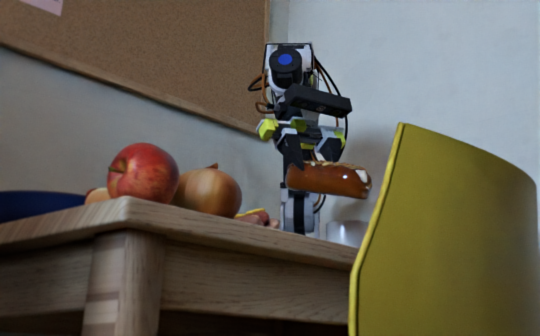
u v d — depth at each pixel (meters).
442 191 0.714
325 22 1.932
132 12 1.549
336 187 1.090
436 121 1.610
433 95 1.639
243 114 1.749
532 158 1.442
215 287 0.812
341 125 1.776
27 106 1.308
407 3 1.779
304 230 1.448
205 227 0.771
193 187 0.821
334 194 1.104
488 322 0.735
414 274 0.662
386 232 0.654
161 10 1.620
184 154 1.582
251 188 1.724
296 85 1.162
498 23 1.598
